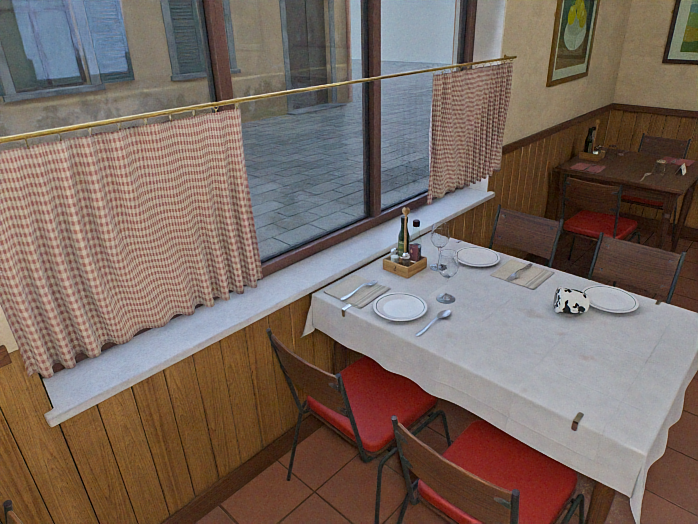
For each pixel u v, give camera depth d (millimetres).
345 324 1864
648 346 1592
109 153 1231
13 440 1308
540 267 2103
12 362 1250
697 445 2159
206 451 1845
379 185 2406
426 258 2106
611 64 3836
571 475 1502
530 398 1397
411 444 1227
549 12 2828
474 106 2423
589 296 1864
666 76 3788
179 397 1678
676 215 4075
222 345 1752
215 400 1803
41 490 1406
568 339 1640
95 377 1484
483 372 1503
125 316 1395
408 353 1681
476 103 2440
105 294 1314
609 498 1387
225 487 1960
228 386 1834
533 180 3359
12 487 1341
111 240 1281
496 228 2606
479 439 1642
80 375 1494
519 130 2981
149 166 1319
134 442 1596
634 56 3889
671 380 1443
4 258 1119
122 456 1577
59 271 1210
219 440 1878
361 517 1901
